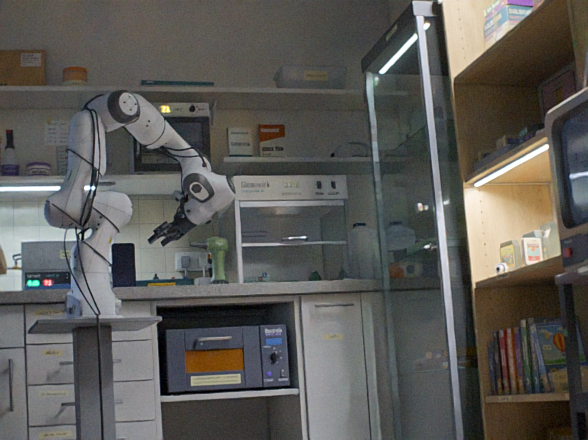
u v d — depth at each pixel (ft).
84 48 12.513
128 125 9.402
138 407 9.897
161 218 12.275
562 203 6.238
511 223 8.911
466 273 11.278
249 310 11.970
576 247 6.050
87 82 12.429
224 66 12.941
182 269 12.072
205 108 11.837
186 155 10.085
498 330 8.657
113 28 12.667
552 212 9.044
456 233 11.549
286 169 12.524
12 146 11.479
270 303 10.790
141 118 9.366
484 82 9.092
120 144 12.369
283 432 11.234
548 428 8.488
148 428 9.877
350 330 10.631
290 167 12.428
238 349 11.528
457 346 10.903
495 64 8.585
